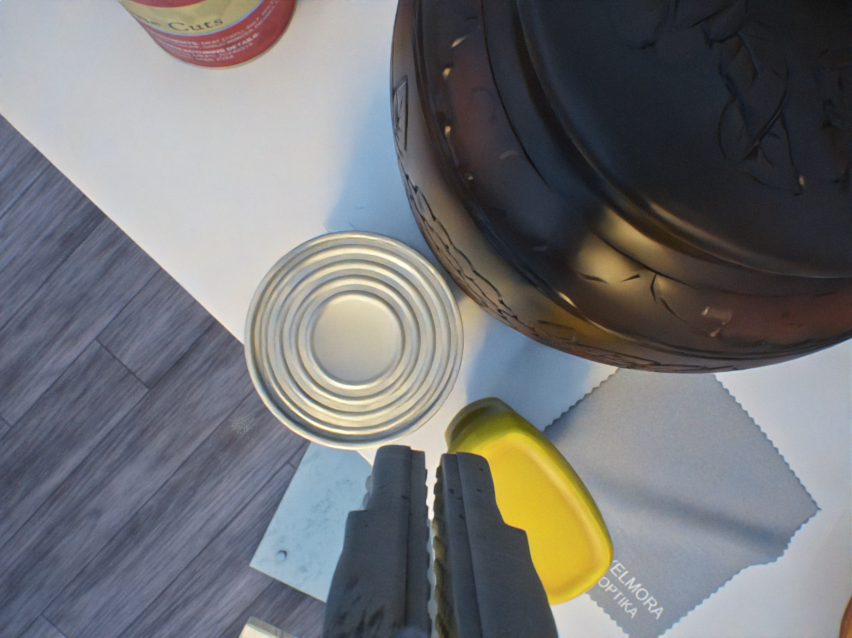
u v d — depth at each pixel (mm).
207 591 1273
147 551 1266
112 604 1269
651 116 122
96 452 1253
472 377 361
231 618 1277
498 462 218
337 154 353
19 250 1231
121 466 1256
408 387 244
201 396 1254
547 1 123
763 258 128
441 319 243
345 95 352
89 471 1255
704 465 367
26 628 1266
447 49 151
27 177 1225
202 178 352
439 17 152
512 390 362
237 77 350
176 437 1256
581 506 217
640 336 164
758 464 368
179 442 1257
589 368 363
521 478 218
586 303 160
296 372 243
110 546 1263
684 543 364
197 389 1253
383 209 356
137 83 349
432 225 194
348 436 245
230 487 1264
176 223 353
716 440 366
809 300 151
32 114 348
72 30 346
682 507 364
